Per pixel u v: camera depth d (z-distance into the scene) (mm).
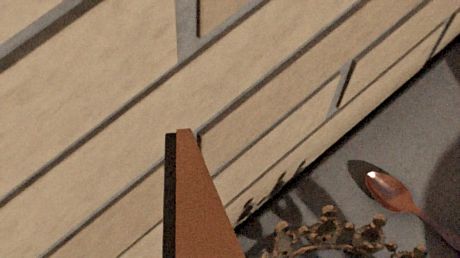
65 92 247
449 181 615
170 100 316
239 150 443
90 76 250
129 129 308
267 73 386
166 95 309
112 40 243
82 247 372
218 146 406
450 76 642
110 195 348
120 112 295
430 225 597
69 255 367
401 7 460
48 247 349
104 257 406
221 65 327
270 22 330
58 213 321
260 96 392
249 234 587
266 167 517
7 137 242
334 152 613
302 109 472
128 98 283
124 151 321
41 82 232
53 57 226
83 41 231
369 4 407
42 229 321
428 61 656
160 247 476
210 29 294
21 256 327
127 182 351
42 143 261
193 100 334
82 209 337
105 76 258
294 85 422
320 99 485
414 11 494
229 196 504
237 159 455
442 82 640
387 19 458
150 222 418
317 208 598
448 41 642
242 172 482
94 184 325
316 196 601
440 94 636
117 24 238
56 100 246
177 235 123
